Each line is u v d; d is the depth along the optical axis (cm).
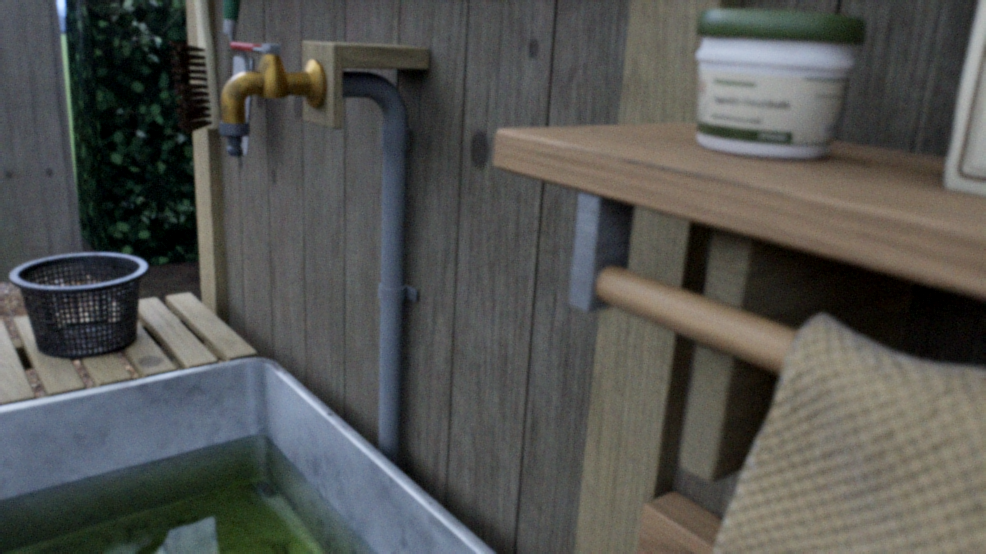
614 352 70.3
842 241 30.3
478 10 82.9
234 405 127.0
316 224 122.2
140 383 116.8
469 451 96.1
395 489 96.1
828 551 33.0
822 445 32.8
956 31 46.7
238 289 155.2
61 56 373.3
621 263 43.7
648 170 37.6
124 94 403.2
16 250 382.4
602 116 70.8
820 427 32.7
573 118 73.8
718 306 37.5
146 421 118.8
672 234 63.2
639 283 41.0
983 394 28.3
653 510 66.2
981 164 32.7
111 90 398.8
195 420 123.6
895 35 49.6
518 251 83.1
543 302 81.0
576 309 77.1
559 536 84.2
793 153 40.0
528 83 78.2
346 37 106.4
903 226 28.4
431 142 93.4
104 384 116.6
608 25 68.7
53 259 132.1
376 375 113.0
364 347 114.8
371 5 100.1
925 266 28.0
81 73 421.1
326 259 121.0
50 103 374.4
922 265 28.0
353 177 110.3
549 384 82.0
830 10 52.7
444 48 88.7
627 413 70.0
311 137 119.4
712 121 41.4
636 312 41.0
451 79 88.5
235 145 83.5
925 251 27.9
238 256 152.6
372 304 111.0
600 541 75.3
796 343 33.5
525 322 83.8
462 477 98.2
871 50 50.9
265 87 83.2
